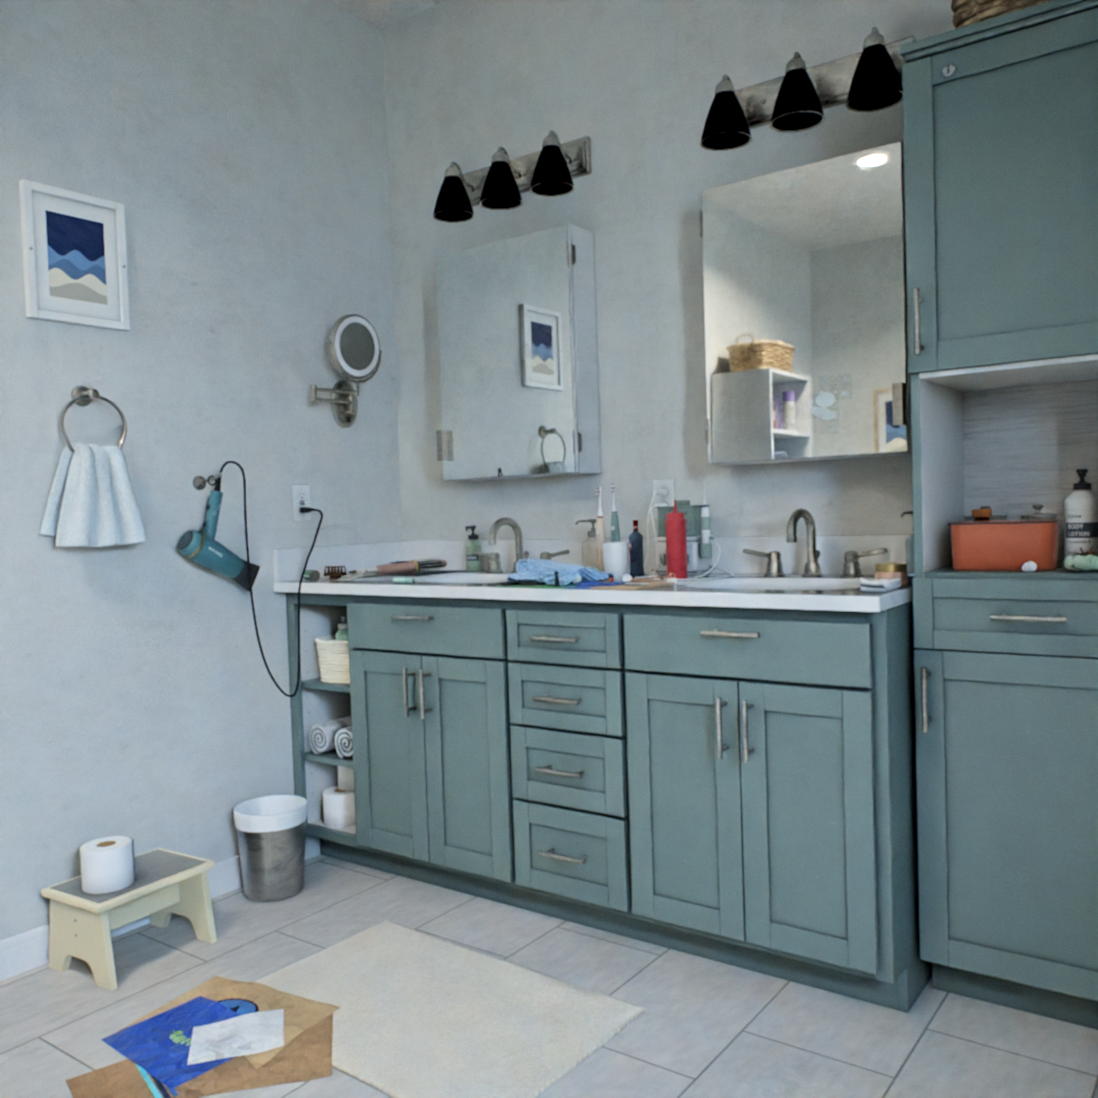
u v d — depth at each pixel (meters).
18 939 2.347
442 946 2.391
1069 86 1.811
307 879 2.895
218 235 2.819
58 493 2.407
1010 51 1.860
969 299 1.931
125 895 2.289
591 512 2.940
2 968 2.312
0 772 2.324
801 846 2.036
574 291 2.798
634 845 2.271
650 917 2.254
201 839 2.763
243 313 2.886
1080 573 1.859
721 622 2.111
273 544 2.969
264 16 2.953
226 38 2.844
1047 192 1.841
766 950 2.108
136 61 2.616
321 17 3.133
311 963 2.323
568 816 2.380
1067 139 1.817
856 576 2.365
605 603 2.309
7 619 2.339
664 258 2.752
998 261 1.897
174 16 2.708
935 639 1.995
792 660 2.019
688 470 2.740
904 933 2.010
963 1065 1.834
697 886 2.186
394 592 2.662
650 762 2.241
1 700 2.327
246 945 2.458
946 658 1.984
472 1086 1.809
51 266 2.416
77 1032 2.062
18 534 2.361
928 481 2.056
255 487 2.917
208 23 2.796
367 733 2.792
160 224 2.670
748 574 2.611
